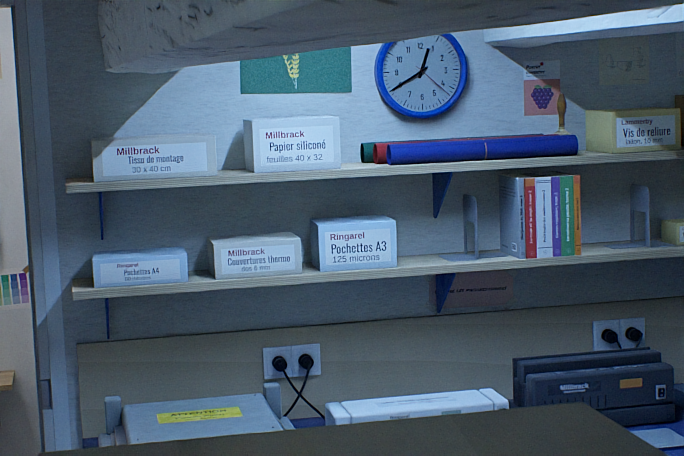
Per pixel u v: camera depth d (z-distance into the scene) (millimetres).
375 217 3507
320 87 3544
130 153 3261
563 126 3619
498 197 3678
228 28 949
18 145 4769
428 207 3641
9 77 4738
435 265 3433
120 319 3506
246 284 3335
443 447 652
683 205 3790
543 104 3675
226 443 675
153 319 3523
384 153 3455
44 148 3421
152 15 1638
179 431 3094
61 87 3414
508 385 3718
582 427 678
